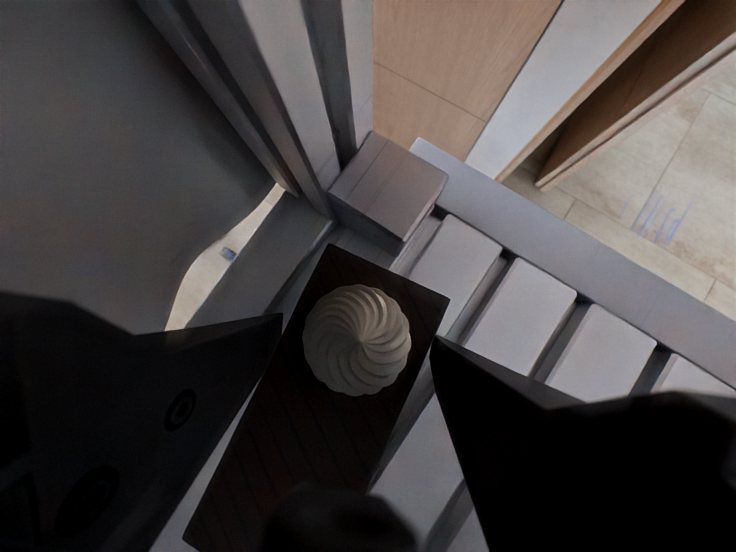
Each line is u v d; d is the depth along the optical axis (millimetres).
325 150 93
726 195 868
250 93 66
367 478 92
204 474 136
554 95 487
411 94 694
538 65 461
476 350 134
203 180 112
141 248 118
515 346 133
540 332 133
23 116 62
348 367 79
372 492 129
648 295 135
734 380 126
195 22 60
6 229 75
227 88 76
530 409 53
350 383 80
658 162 900
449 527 128
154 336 60
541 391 59
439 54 554
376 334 76
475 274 140
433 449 129
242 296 147
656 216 876
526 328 134
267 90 59
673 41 551
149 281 130
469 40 495
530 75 483
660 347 138
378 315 81
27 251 82
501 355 133
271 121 74
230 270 150
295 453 95
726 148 890
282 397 98
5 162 66
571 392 128
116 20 62
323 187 110
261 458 96
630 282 136
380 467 132
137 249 116
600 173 910
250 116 89
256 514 93
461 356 80
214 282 958
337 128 108
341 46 70
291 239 150
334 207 126
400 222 110
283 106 64
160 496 55
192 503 134
